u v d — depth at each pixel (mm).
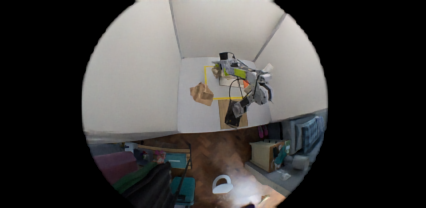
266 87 281
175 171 1130
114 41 83
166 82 446
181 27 486
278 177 525
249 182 1086
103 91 86
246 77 340
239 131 1387
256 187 1035
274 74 599
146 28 179
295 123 844
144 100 239
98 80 71
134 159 396
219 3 304
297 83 370
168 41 411
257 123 670
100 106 79
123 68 134
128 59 145
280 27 346
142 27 157
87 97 51
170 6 288
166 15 291
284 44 389
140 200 134
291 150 756
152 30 218
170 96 519
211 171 1166
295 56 330
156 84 326
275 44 482
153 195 225
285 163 650
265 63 691
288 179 406
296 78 372
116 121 118
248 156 1255
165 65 415
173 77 582
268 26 404
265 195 917
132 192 133
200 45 695
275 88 614
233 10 346
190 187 799
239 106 482
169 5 278
